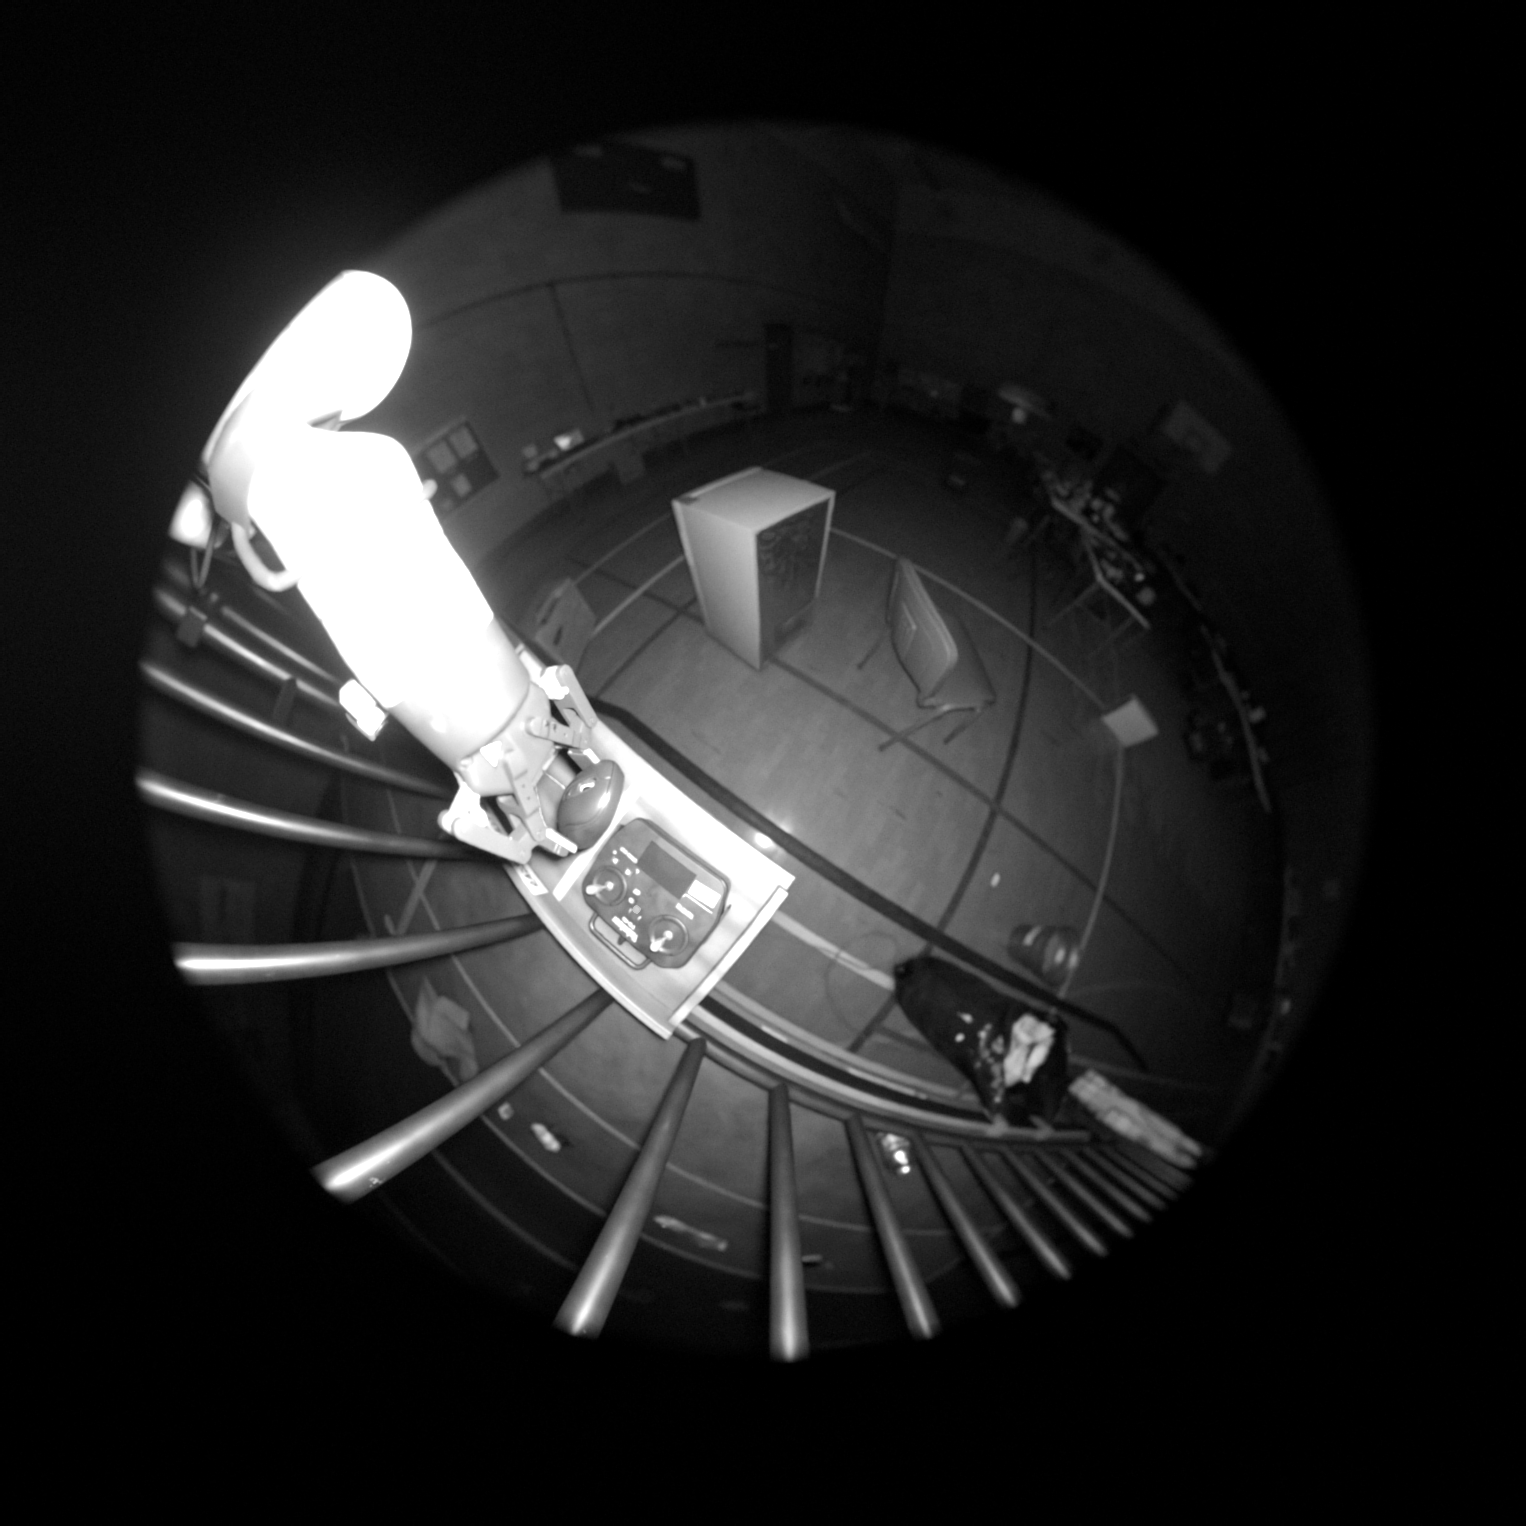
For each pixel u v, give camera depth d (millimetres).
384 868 464
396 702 67
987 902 1083
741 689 1545
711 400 2539
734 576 1043
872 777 1352
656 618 1766
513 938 438
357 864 453
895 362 3857
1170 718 1358
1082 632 1725
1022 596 1849
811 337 2771
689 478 2667
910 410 5102
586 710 205
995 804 1260
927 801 1294
